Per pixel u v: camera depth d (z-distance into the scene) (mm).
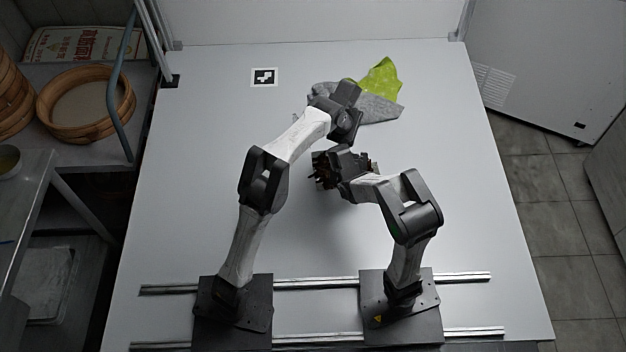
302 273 1238
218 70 1675
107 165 1706
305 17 1665
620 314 2014
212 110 1567
